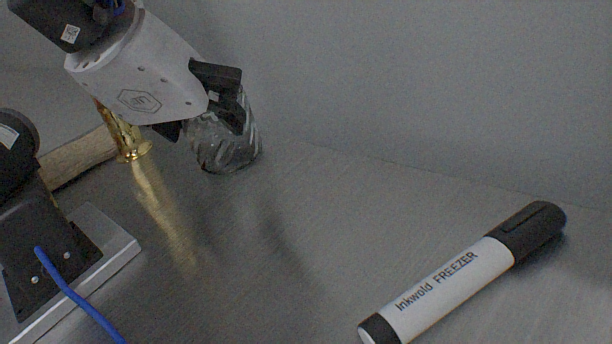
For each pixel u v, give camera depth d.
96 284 0.301
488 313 0.178
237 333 0.218
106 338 0.252
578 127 0.401
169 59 0.273
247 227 0.303
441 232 0.230
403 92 0.557
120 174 0.503
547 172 0.448
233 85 0.300
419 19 0.485
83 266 0.308
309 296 0.223
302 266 0.246
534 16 0.386
